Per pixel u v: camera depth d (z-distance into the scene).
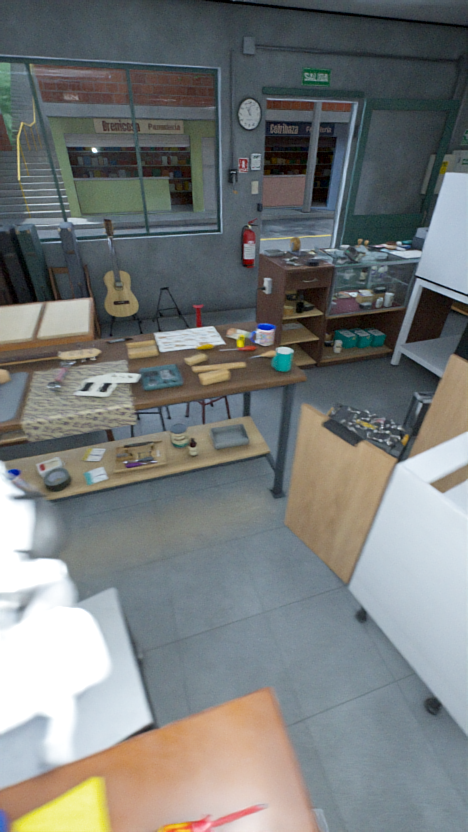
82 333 1.993
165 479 2.264
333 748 1.243
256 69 3.360
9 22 2.762
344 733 1.276
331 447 1.316
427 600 1.144
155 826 0.601
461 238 2.534
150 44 3.058
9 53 2.853
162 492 2.178
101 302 4.154
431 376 3.304
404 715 1.316
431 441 1.920
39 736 0.842
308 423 1.372
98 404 1.444
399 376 3.304
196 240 4.071
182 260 4.151
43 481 1.998
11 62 2.924
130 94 3.246
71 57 2.965
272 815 0.611
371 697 1.360
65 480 1.938
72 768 0.657
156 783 0.642
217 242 4.151
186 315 4.534
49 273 3.776
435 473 1.065
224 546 1.880
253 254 4.198
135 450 2.197
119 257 3.937
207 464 2.113
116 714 0.875
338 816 1.116
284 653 1.479
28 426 1.356
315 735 1.271
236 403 2.949
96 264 3.910
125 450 2.153
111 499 2.134
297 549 1.866
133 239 3.876
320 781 1.178
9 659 0.333
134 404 1.449
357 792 1.158
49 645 0.346
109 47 2.996
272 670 1.430
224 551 1.856
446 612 1.087
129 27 2.964
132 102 3.281
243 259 4.240
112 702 0.894
